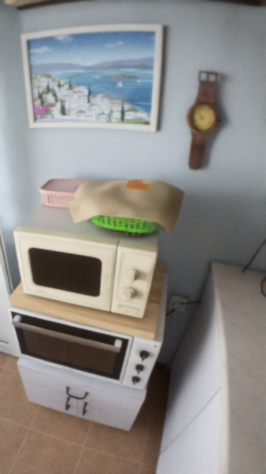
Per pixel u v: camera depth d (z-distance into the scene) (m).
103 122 0.878
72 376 1.201
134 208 0.692
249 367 0.684
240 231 0.951
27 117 0.972
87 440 1.392
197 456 0.700
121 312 0.916
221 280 0.984
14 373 1.758
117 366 1.045
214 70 0.636
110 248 0.767
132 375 1.051
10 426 1.479
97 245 0.776
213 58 0.613
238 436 0.543
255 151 0.744
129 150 0.928
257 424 0.556
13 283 1.667
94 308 0.969
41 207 0.988
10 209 1.310
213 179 0.872
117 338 0.934
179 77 0.695
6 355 1.873
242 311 0.852
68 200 1.009
